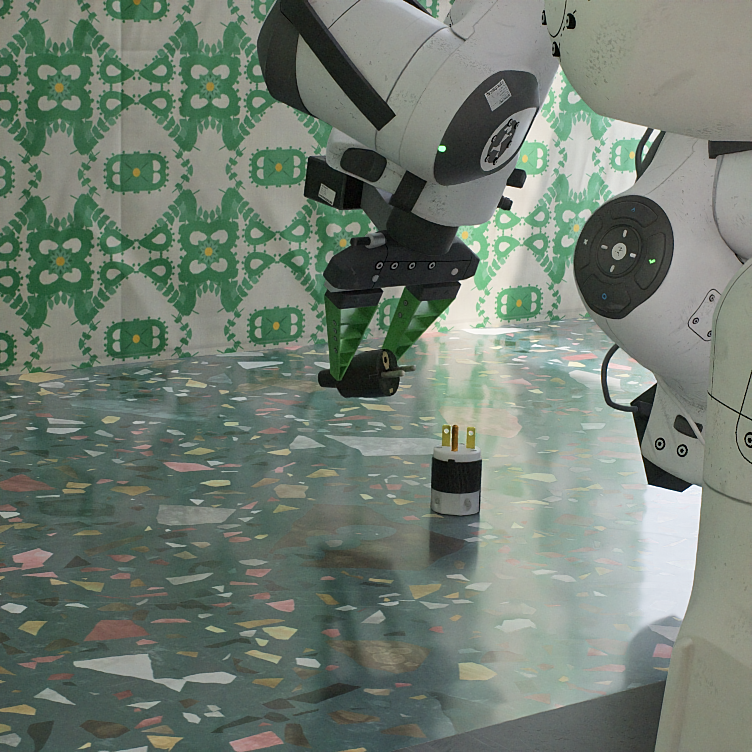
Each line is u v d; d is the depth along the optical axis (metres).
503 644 1.083
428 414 1.686
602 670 1.045
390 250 1.353
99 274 1.849
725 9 0.654
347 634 1.093
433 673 1.033
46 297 1.820
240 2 1.888
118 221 1.851
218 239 1.923
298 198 1.971
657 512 1.377
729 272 1.086
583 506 1.388
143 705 0.975
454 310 2.122
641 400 1.277
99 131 1.822
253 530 1.303
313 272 1.999
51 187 1.802
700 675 0.732
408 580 1.199
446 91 1.189
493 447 1.567
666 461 1.183
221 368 1.871
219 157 1.906
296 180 1.966
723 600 0.733
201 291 1.922
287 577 1.199
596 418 1.688
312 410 1.690
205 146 1.894
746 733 0.716
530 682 1.023
